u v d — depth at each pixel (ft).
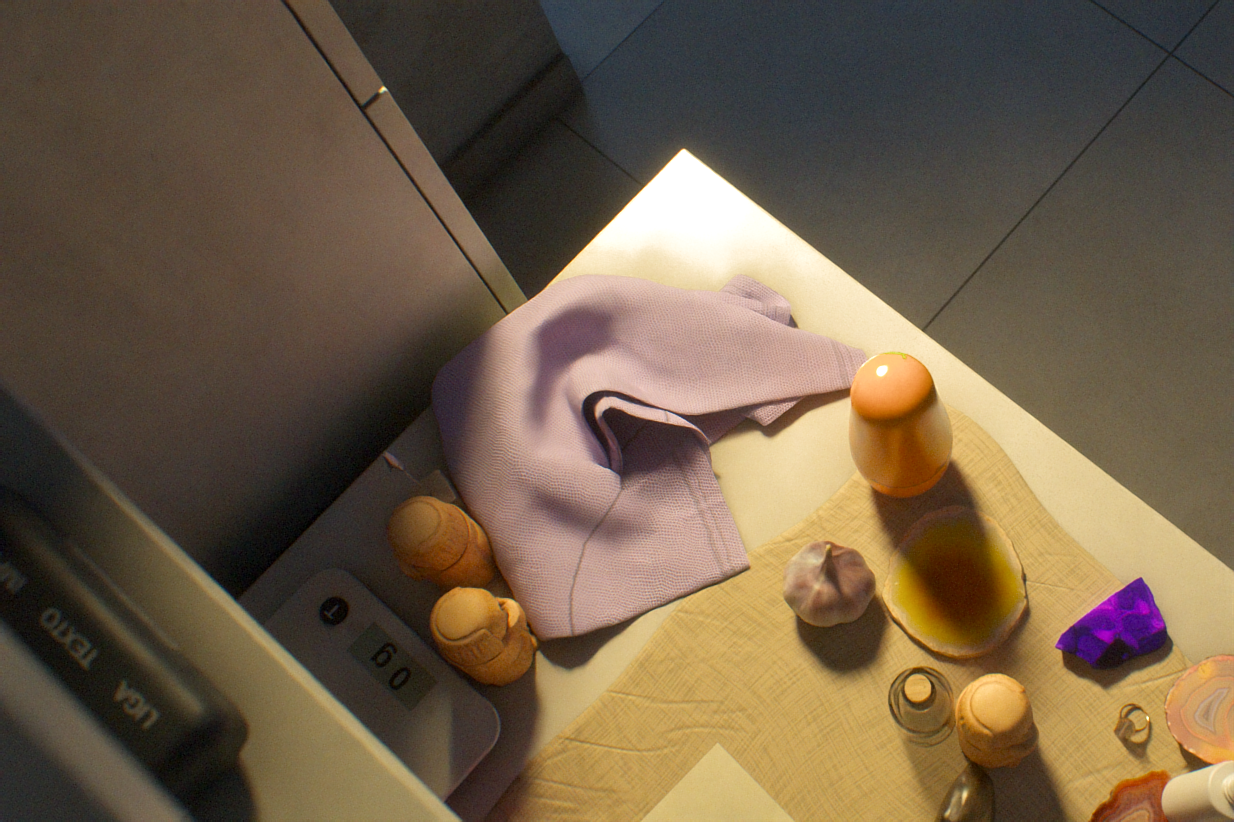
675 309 3.675
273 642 2.113
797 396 3.670
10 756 0.793
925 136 7.282
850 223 7.137
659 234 3.873
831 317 3.777
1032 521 3.576
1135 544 3.551
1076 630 3.442
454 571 3.401
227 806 1.988
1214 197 7.115
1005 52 7.425
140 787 0.839
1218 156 7.188
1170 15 7.463
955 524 3.563
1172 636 3.474
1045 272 7.015
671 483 3.607
